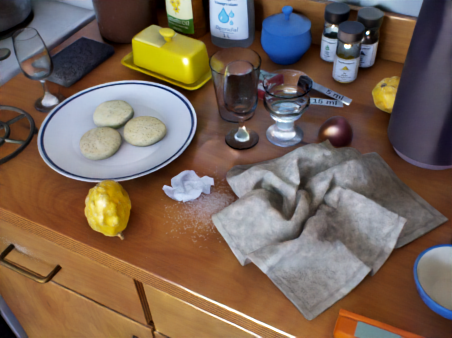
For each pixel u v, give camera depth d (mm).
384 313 618
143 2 1030
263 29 971
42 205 761
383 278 652
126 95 927
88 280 822
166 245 701
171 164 814
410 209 725
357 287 644
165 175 797
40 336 1201
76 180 796
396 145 787
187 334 777
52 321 1073
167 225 726
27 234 812
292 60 982
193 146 842
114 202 678
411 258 672
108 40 1079
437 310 586
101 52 1025
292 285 644
